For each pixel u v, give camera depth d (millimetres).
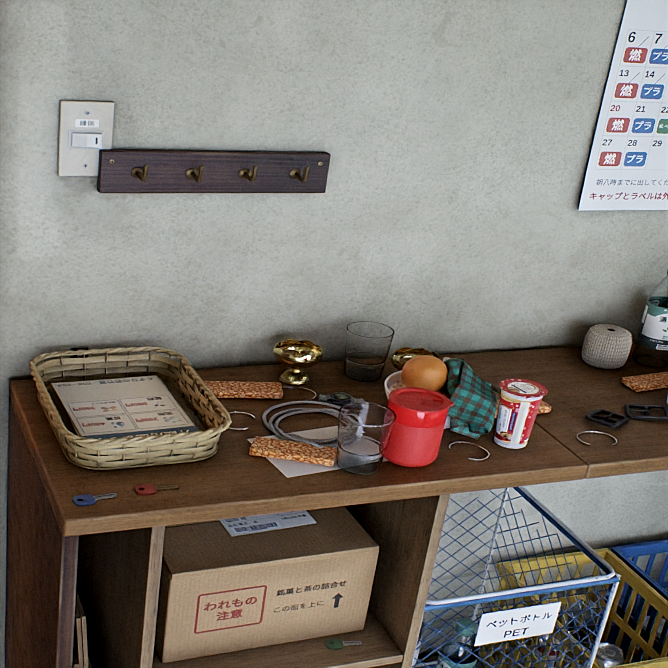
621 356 2105
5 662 2071
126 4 1628
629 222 2143
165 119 1729
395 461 1669
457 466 1698
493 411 1748
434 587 2423
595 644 2037
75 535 1469
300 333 1998
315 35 1750
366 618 1915
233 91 1746
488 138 1947
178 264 1851
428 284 2046
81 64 1646
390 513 1847
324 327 2010
